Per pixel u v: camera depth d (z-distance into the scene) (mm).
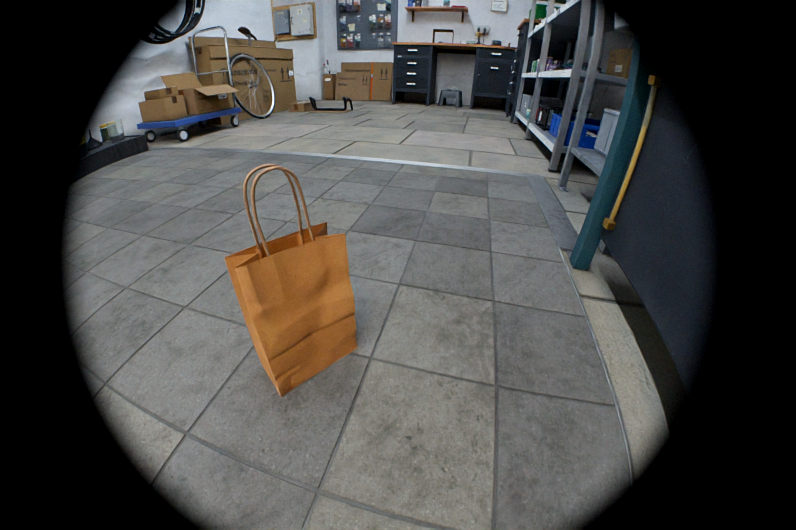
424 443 355
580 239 683
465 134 2233
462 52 4137
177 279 623
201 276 635
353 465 331
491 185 1190
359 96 4747
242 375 430
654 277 417
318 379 431
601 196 602
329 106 3902
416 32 4195
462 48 3945
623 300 607
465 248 761
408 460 337
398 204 1000
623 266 516
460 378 440
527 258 726
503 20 3811
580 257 688
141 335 480
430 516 285
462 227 862
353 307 427
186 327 505
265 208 953
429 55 3814
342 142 1881
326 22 4402
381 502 297
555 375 439
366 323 530
